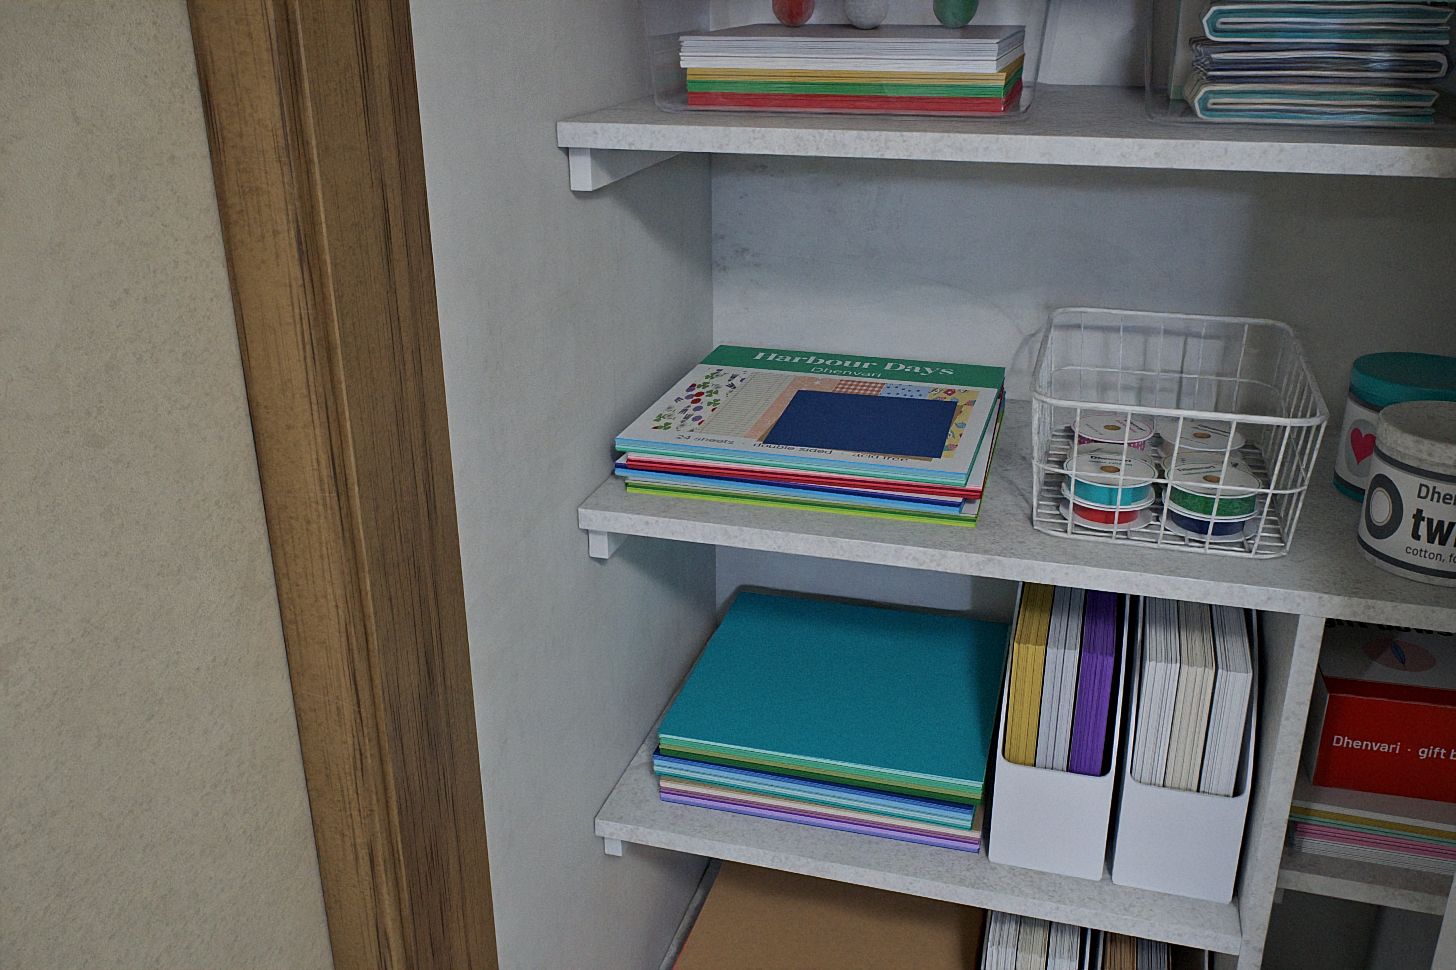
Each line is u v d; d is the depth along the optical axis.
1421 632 1.146
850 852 1.177
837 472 1.077
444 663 0.904
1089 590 1.180
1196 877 1.108
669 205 1.260
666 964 1.492
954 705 1.265
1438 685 1.063
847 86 0.997
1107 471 1.076
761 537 1.065
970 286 1.342
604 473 1.165
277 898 0.842
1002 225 1.311
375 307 0.772
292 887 0.858
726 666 1.338
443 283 0.848
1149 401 1.332
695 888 1.613
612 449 1.178
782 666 1.337
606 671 1.222
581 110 1.034
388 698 0.834
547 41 0.961
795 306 1.405
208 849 0.768
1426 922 1.273
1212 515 0.994
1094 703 1.091
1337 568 0.987
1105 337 1.322
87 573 0.652
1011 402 1.360
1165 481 0.993
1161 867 1.115
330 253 0.722
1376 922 1.463
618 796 1.258
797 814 1.213
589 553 1.143
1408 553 0.962
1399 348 1.245
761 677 1.317
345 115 0.723
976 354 1.367
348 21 0.716
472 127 0.865
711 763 1.224
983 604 1.469
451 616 0.907
